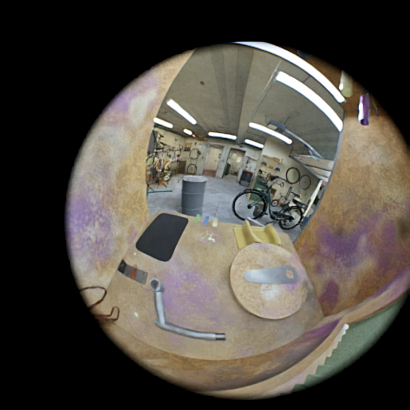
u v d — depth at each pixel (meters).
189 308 0.128
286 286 0.230
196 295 0.167
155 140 1.190
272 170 3.119
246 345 0.075
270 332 0.112
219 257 0.297
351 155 0.131
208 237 0.353
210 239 0.347
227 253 0.321
